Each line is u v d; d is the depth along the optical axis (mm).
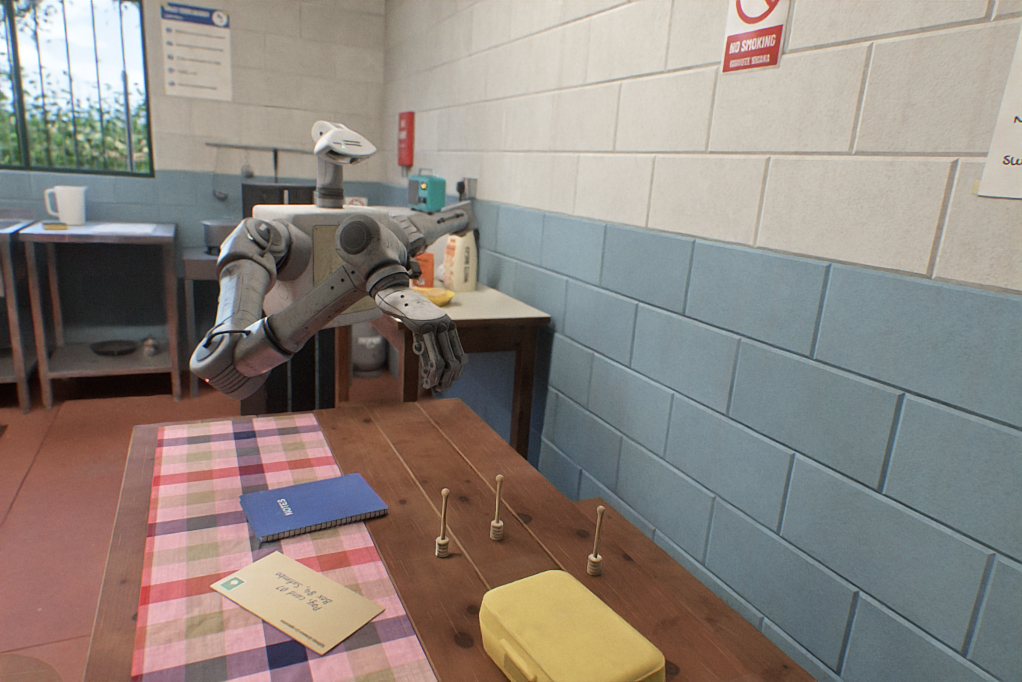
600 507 974
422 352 972
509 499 1209
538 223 2376
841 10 1243
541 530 1112
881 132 1184
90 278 3772
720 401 1583
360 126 4183
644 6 1773
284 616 853
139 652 778
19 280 3374
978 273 1048
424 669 784
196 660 772
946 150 1083
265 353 1061
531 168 2407
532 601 805
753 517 1505
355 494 1162
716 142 1555
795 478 1392
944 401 1104
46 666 1140
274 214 1494
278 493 1146
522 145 2463
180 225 3897
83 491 2603
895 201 1165
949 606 1114
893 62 1157
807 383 1352
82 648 1796
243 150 3938
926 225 1117
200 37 3699
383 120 4205
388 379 4221
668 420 1766
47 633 1842
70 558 2180
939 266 1103
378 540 1048
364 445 1395
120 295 3858
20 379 3240
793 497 1399
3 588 2012
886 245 1184
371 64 4116
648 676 709
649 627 889
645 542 1670
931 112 1102
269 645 804
